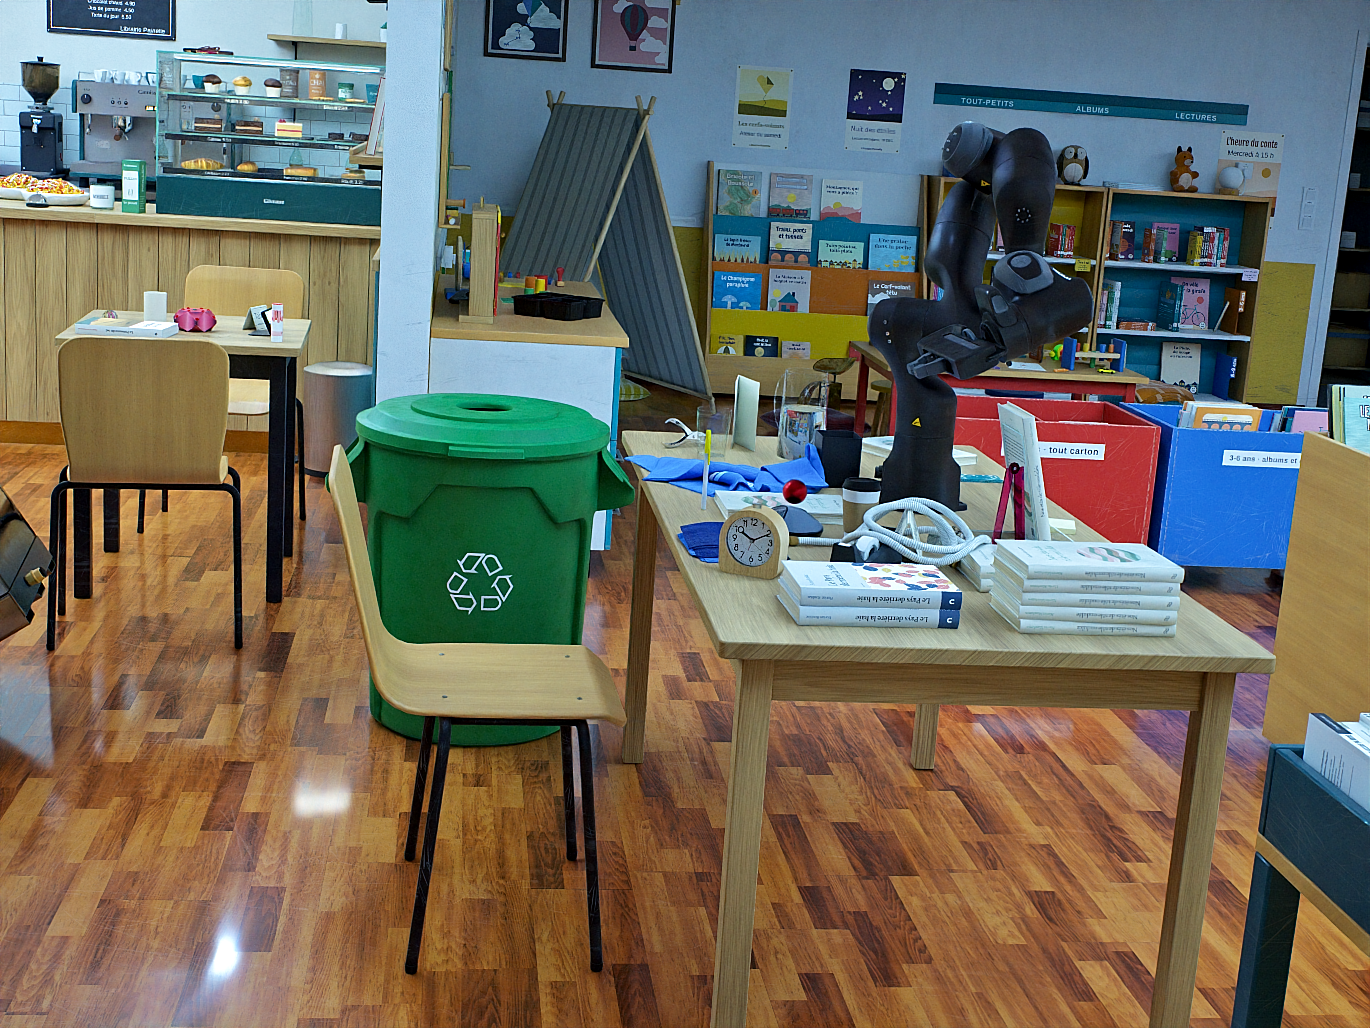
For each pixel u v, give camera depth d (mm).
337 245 7074
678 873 3519
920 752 4162
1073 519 3386
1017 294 2963
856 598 2558
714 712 4477
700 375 8852
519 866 3501
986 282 9801
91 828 3542
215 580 5352
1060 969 3223
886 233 9561
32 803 3643
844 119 9536
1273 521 5917
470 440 3939
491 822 3704
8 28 8943
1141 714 4688
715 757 4165
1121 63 9648
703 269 9499
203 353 4400
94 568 5392
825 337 9470
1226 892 3605
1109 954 3295
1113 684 2591
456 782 3907
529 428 4001
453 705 3032
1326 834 1774
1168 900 2698
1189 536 5893
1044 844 3786
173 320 5368
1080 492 5815
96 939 3091
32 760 3869
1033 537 3131
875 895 3479
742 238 9457
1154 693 2601
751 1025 2950
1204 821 2642
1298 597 4328
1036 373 7343
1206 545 5907
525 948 3165
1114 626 2606
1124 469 5816
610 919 3300
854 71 9484
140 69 9059
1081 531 3288
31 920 3144
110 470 4481
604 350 5519
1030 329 2922
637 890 3430
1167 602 2605
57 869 3351
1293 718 4329
